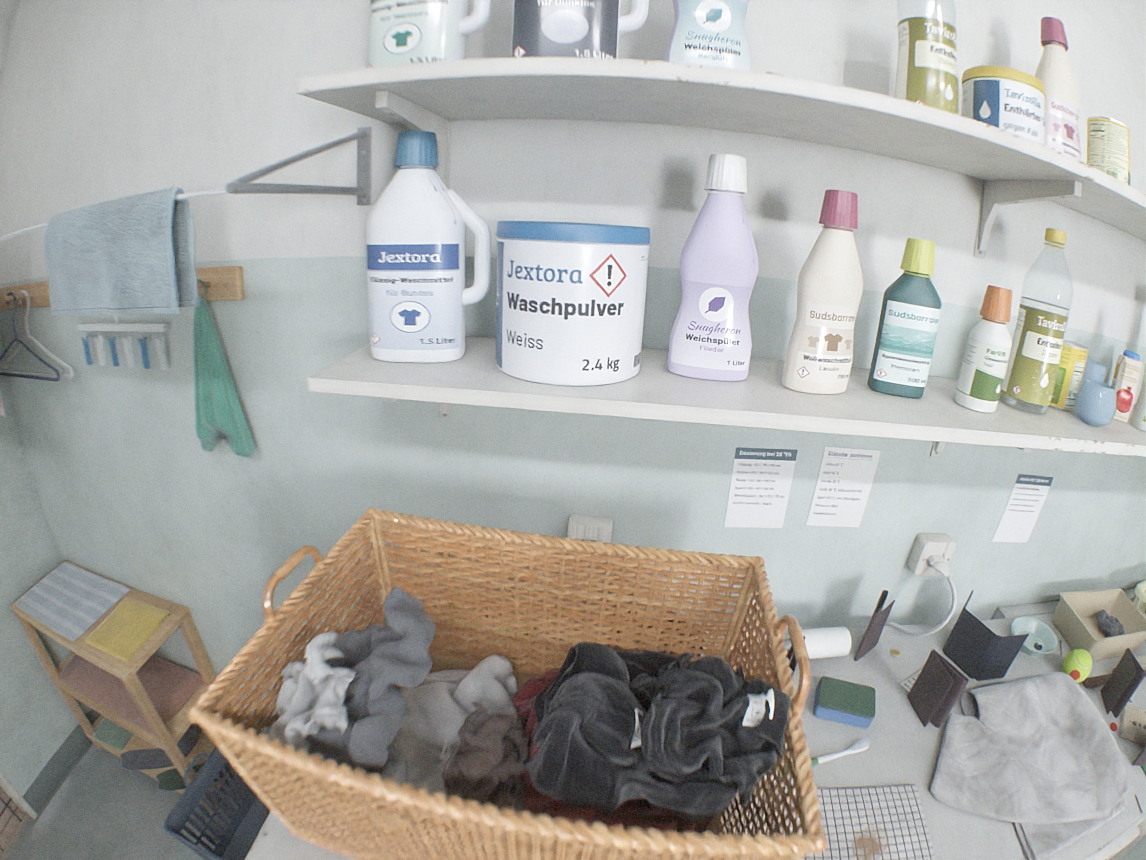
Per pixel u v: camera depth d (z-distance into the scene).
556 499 0.891
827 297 0.574
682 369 0.649
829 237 0.562
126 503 1.040
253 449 0.878
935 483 0.810
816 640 0.789
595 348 0.583
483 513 0.916
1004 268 0.674
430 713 0.621
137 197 0.486
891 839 0.469
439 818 0.355
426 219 0.596
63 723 1.048
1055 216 0.629
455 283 0.635
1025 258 0.662
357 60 0.678
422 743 0.586
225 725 0.368
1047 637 0.751
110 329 0.816
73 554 1.162
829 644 0.785
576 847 0.346
